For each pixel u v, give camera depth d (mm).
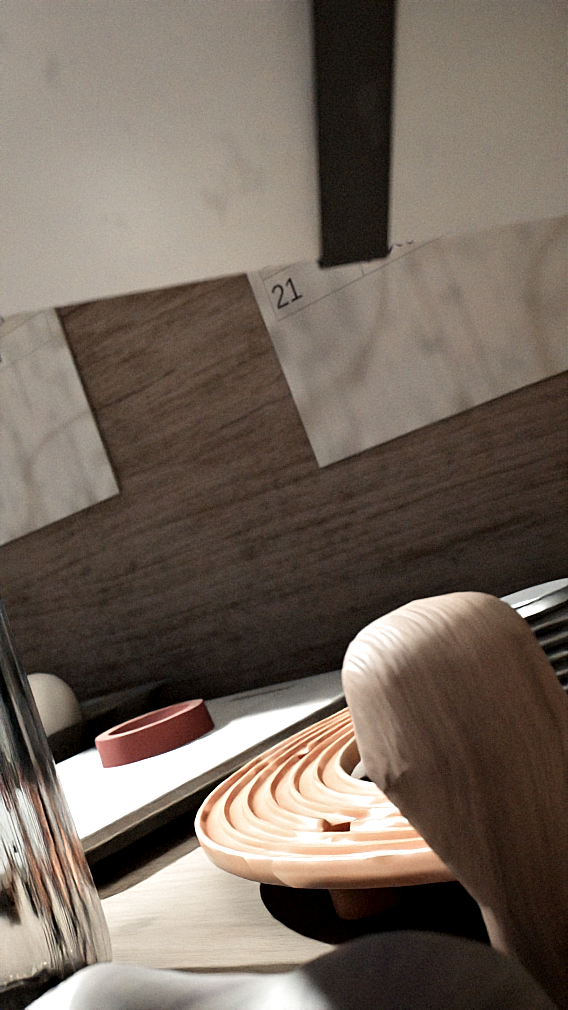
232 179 109
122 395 734
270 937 290
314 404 636
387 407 606
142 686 731
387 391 605
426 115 105
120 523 752
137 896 371
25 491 804
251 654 696
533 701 150
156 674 751
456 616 153
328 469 639
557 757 151
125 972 118
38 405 782
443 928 256
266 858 277
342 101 100
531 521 566
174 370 702
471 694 149
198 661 725
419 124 106
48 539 800
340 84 99
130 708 683
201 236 114
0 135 103
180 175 108
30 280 117
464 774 148
